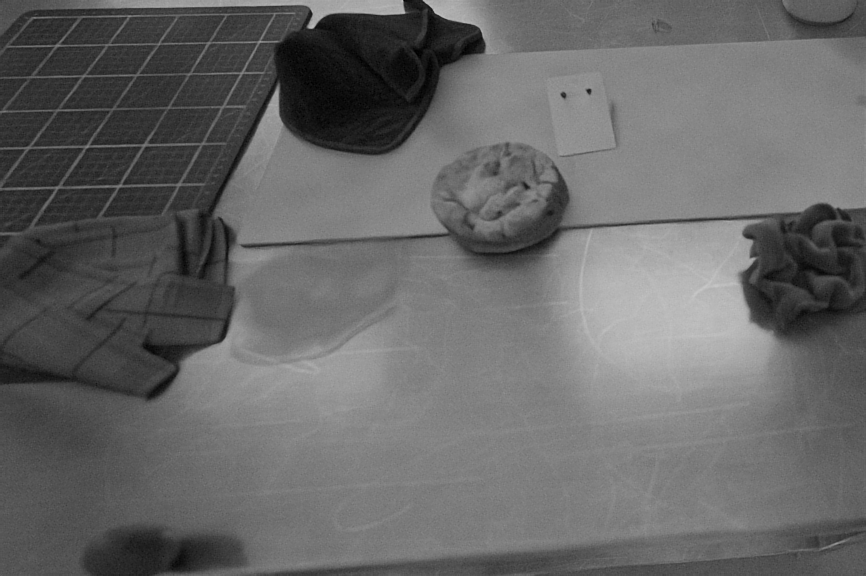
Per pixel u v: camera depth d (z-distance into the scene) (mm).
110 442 289
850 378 309
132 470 282
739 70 433
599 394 303
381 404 300
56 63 435
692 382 307
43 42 447
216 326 319
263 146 394
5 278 303
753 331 323
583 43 453
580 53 442
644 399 302
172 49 444
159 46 445
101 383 295
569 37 457
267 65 434
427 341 319
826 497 277
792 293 308
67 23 460
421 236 356
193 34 453
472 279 340
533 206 335
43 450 287
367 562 264
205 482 279
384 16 423
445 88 421
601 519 271
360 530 268
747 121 405
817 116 407
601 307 330
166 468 283
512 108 410
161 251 328
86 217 359
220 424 294
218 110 409
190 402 300
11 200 366
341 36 399
